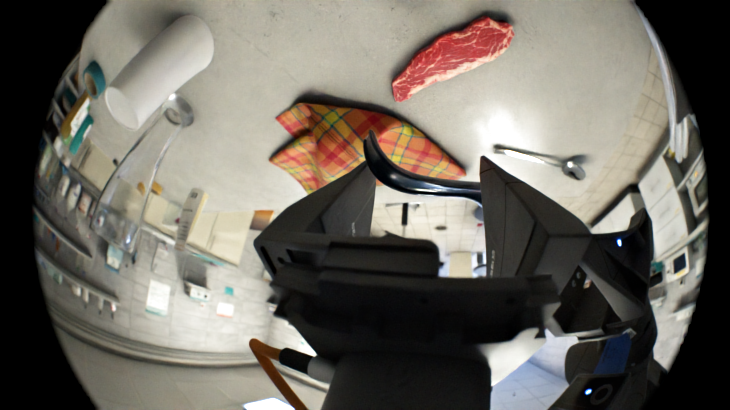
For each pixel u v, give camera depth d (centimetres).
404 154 28.5
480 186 11.8
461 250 319.6
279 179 39.6
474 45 12.8
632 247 6.4
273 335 309.3
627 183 95.2
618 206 112.7
